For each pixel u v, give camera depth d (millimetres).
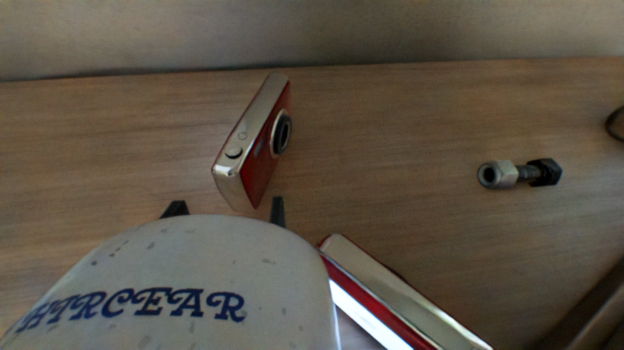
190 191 175
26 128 202
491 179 181
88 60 249
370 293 89
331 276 95
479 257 157
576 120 240
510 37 298
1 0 197
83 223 158
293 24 249
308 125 218
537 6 269
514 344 130
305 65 291
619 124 217
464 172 196
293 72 264
